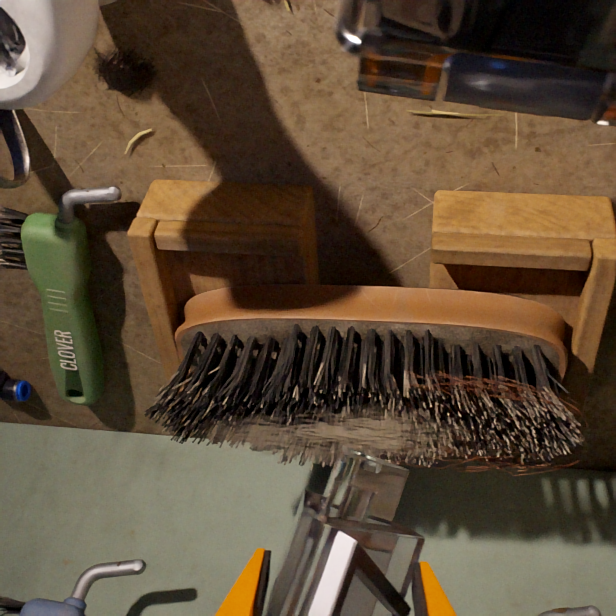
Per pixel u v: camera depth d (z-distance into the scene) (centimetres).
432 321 39.2
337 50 36.8
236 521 53.1
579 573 49.3
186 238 39.7
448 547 51.0
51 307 47.9
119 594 50.0
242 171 42.0
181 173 42.6
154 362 53.3
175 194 41.8
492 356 40.0
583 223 38.5
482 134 38.7
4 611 45.1
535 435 37.4
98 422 58.7
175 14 36.7
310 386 37.7
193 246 40.0
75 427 59.6
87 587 44.4
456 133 38.8
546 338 39.0
